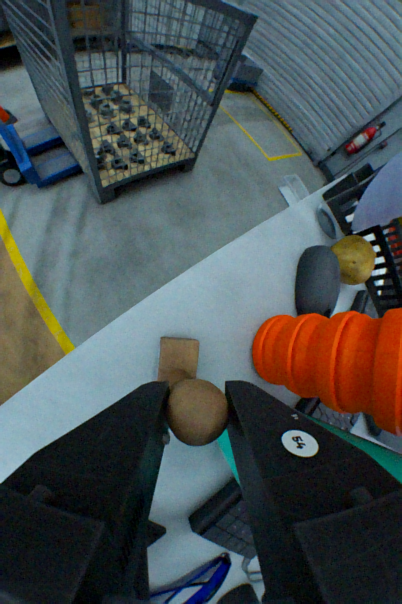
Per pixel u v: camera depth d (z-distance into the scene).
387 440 0.233
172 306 0.135
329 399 0.078
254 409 0.058
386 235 0.304
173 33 1.142
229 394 0.073
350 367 0.069
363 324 0.076
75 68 0.269
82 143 0.536
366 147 1.327
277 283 0.173
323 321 0.107
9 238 0.753
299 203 0.211
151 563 0.092
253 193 1.373
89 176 0.817
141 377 0.121
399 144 1.032
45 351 0.772
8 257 0.746
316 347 0.094
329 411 0.154
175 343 0.116
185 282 0.141
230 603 0.090
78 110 0.391
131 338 0.123
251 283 0.162
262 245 0.173
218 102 0.662
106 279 0.925
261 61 1.379
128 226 0.997
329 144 1.601
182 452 0.122
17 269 0.761
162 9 0.839
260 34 1.110
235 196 1.297
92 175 0.714
